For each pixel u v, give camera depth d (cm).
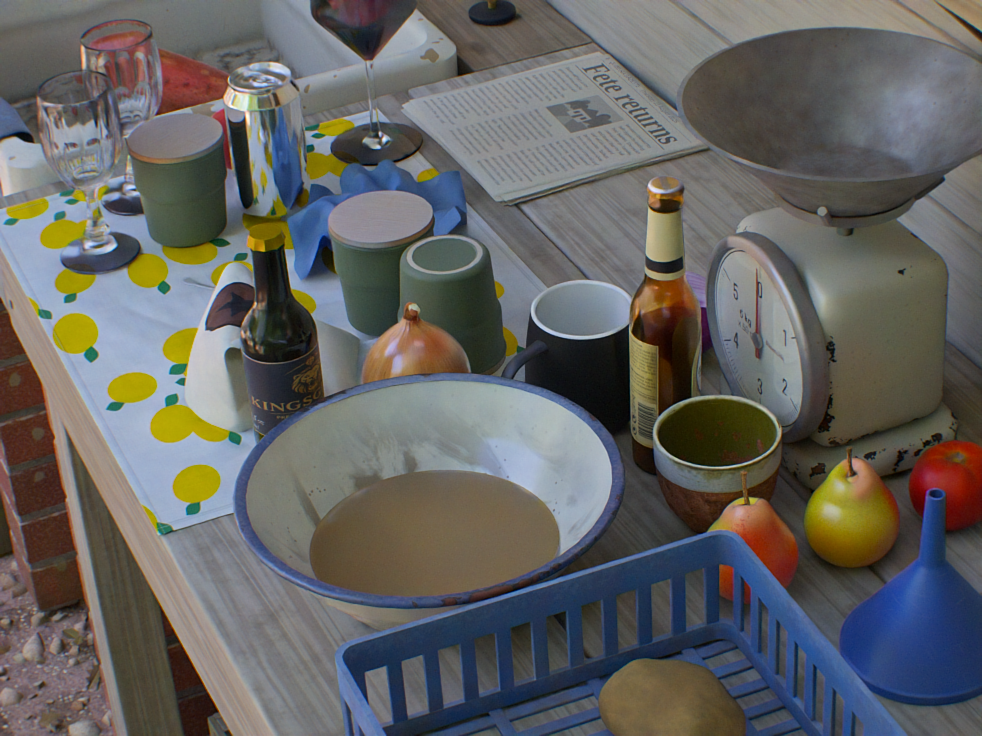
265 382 166.6
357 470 166.2
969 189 175.6
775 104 167.3
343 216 185.9
